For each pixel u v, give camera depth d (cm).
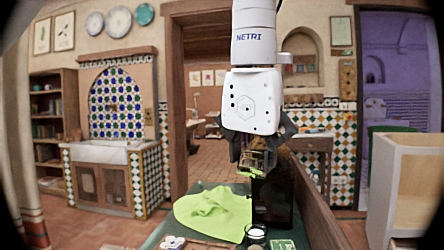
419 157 143.3
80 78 239.5
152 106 222.8
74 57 254.2
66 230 172.2
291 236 50.6
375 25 393.9
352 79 190.5
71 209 213.0
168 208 223.7
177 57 242.2
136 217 200.8
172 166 234.1
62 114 242.4
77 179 214.4
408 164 147.5
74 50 253.6
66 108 234.5
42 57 266.3
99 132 241.2
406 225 109.6
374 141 154.9
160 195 230.4
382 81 434.3
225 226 56.2
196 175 328.6
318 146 178.7
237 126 34.0
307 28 202.6
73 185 214.9
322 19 196.0
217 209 63.9
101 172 205.6
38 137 255.3
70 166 213.6
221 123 38.6
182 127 254.2
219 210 63.9
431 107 206.5
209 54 668.9
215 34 516.4
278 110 30.9
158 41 230.0
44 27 262.1
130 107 230.6
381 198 126.5
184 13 221.8
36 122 265.0
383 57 419.9
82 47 250.8
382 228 116.3
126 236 171.0
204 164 387.3
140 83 223.9
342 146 200.0
